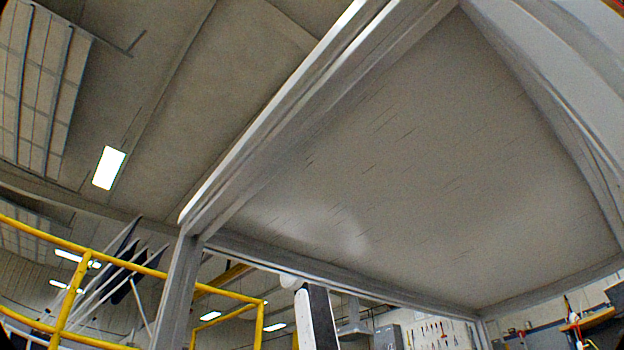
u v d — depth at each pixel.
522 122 0.478
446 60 0.397
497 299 1.195
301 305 1.187
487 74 0.412
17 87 3.720
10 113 4.105
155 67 4.417
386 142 0.510
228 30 4.085
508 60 0.342
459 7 0.343
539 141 0.511
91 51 4.068
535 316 3.699
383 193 0.619
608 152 0.106
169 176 6.429
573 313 3.215
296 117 0.405
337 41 0.377
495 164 0.556
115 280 3.850
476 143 0.514
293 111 0.407
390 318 6.847
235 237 0.718
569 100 0.124
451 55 0.391
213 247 0.682
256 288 11.375
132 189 6.716
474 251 0.834
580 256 0.914
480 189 0.614
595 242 0.841
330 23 4.166
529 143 0.515
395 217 0.688
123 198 6.980
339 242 0.774
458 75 0.414
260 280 10.824
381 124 0.481
